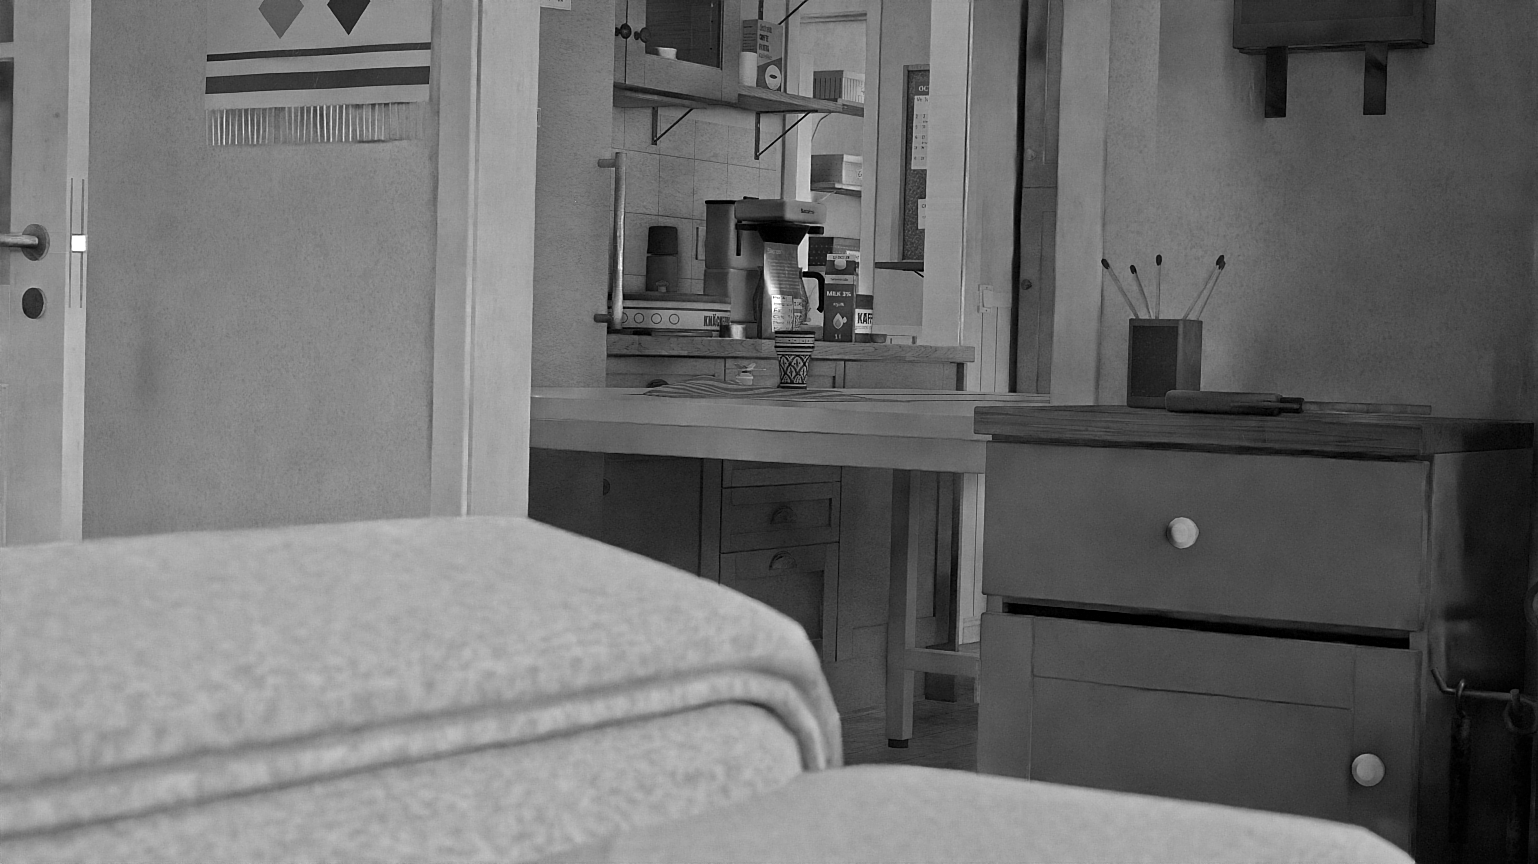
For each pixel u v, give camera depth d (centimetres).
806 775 47.2
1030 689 250.5
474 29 332.1
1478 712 244.5
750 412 354.1
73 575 37.4
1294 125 271.6
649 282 593.4
